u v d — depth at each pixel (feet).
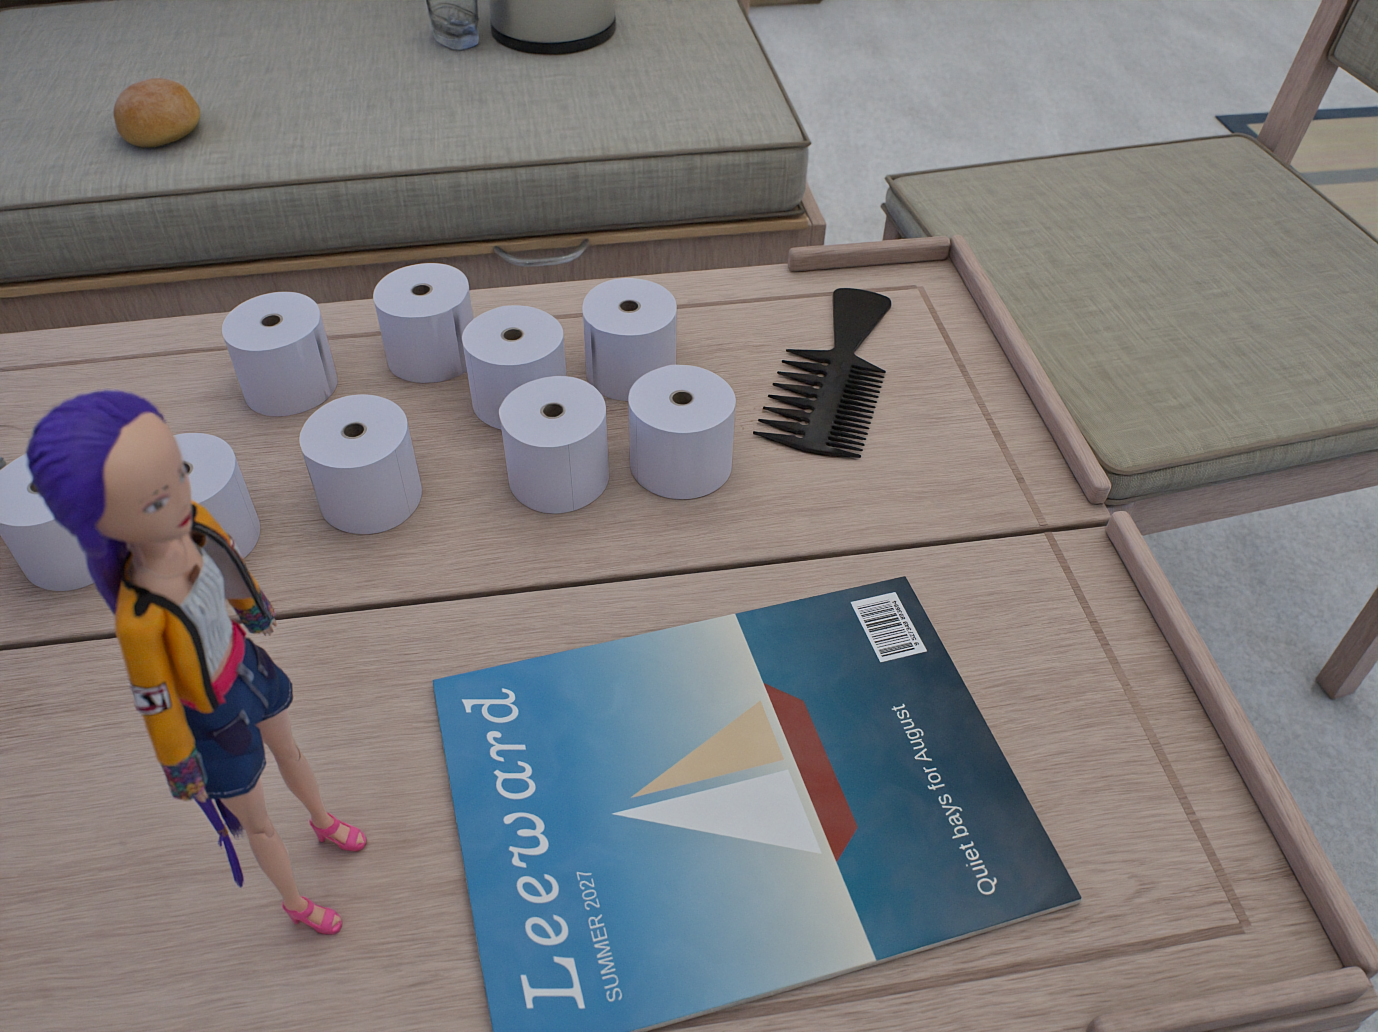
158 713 1.199
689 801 1.841
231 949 1.680
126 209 3.711
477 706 1.965
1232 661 4.181
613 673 2.016
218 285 4.024
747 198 4.059
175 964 1.662
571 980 1.636
